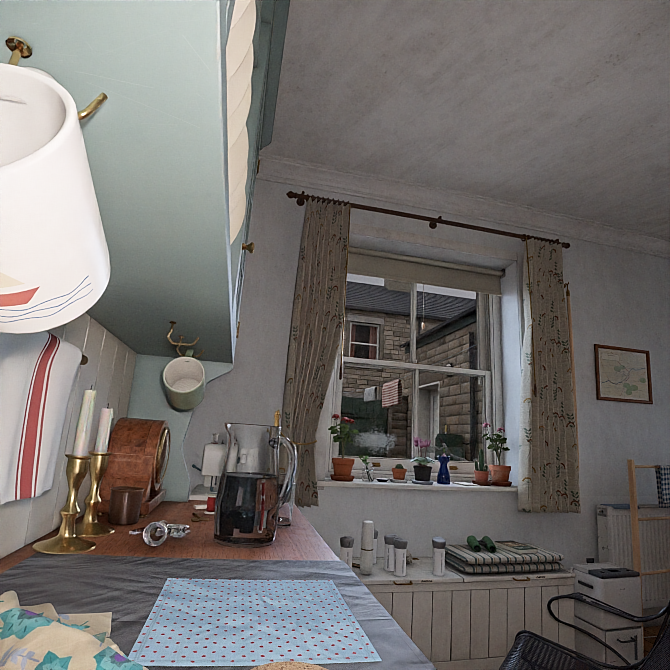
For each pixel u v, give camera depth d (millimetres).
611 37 1599
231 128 447
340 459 2326
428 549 2300
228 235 444
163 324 809
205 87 238
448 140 2281
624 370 2841
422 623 1868
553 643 1454
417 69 1843
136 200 366
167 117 264
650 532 2502
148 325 825
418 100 2020
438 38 1684
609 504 2549
